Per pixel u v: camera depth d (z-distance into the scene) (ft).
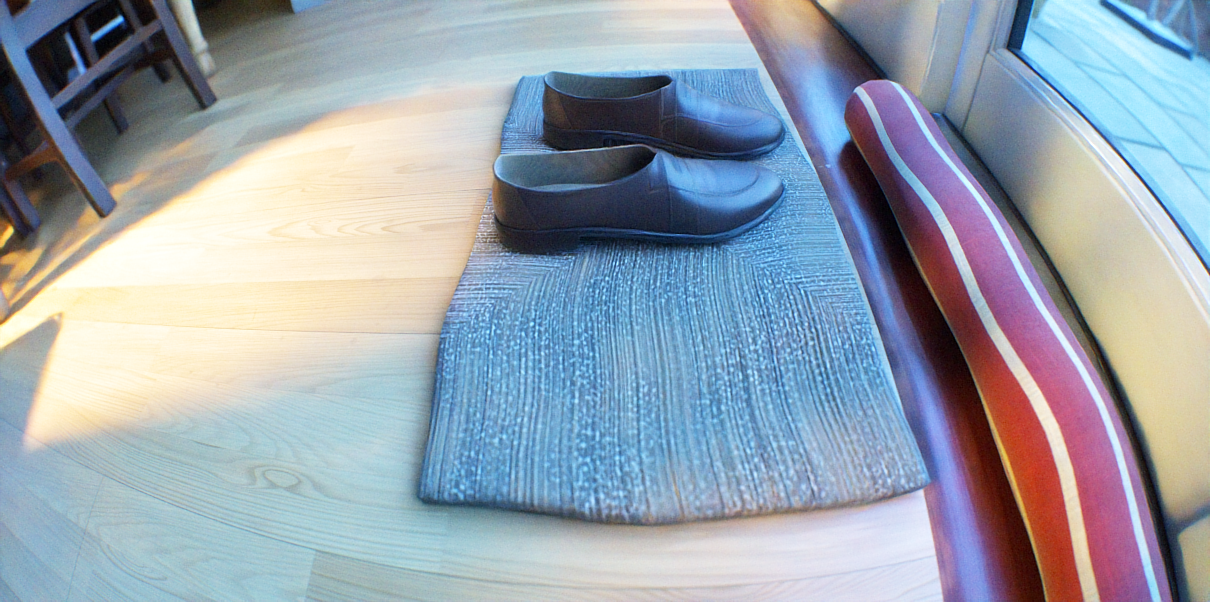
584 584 0.923
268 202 1.963
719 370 1.214
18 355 1.435
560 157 1.489
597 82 1.844
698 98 1.729
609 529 1.003
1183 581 0.518
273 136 2.423
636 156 1.497
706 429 1.101
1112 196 1.015
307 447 1.162
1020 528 0.826
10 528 0.819
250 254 1.727
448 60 2.773
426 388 1.276
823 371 1.157
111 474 1.059
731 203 1.443
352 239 1.717
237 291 1.590
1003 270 1.036
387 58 2.962
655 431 1.107
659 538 0.981
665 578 0.920
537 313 1.370
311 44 3.571
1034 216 1.440
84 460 1.081
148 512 0.990
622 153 1.484
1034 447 0.789
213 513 1.014
